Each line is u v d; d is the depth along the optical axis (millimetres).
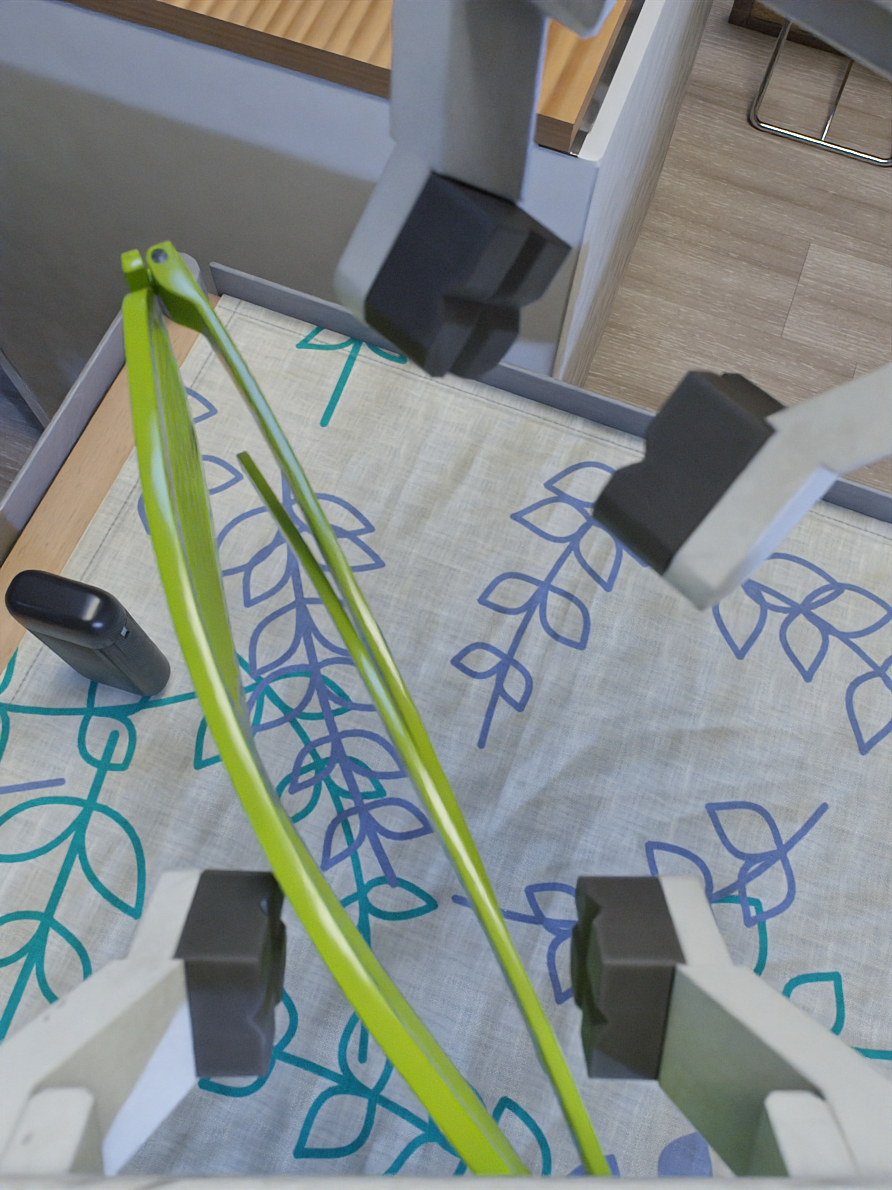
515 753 385
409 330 98
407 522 420
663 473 87
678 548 88
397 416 439
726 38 1647
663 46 690
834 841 375
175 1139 333
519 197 107
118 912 360
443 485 427
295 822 373
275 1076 341
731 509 84
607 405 426
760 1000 99
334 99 574
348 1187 71
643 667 399
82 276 862
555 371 754
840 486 415
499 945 110
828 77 1620
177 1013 103
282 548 414
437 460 432
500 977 355
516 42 99
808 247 1490
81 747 381
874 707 395
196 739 384
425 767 115
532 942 359
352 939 116
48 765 379
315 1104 338
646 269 1467
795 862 372
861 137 1574
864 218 1513
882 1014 353
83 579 407
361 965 100
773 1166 84
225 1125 335
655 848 373
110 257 817
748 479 83
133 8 566
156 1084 102
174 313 136
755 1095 96
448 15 89
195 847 369
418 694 393
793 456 81
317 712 389
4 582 407
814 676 399
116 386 443
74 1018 94
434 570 412
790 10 93
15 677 391
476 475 429
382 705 118
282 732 386
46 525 417
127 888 363
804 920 364
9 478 1314
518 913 363
